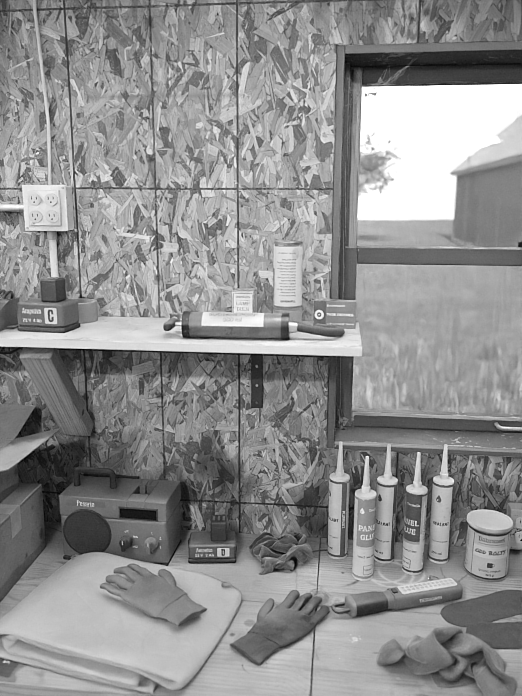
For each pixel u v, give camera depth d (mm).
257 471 1748
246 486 1761
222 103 1555
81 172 1629
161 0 1521
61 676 1245
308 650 1319
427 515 1719
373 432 1752
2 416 1698
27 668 1266
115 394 1746
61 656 1265
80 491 1639
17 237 1684
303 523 1765
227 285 1648
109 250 1663
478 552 1554
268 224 1604
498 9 1445
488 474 1676
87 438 1784
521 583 1552
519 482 1671
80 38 1560
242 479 1757
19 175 1648
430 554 1648
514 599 1485
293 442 1718
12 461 1403
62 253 1679
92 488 1656
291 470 1736
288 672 1257
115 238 1655
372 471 1711
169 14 1526
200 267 1646
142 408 1746
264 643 1314
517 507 1655
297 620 1385
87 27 1553
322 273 1615
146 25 1537
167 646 1256
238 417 1721
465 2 1449
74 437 1787
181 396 1726
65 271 1689
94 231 1657
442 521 1612
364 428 1783
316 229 1593
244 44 1521
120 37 1549
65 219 1608
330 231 1590
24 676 1245
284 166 1570
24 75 1593
